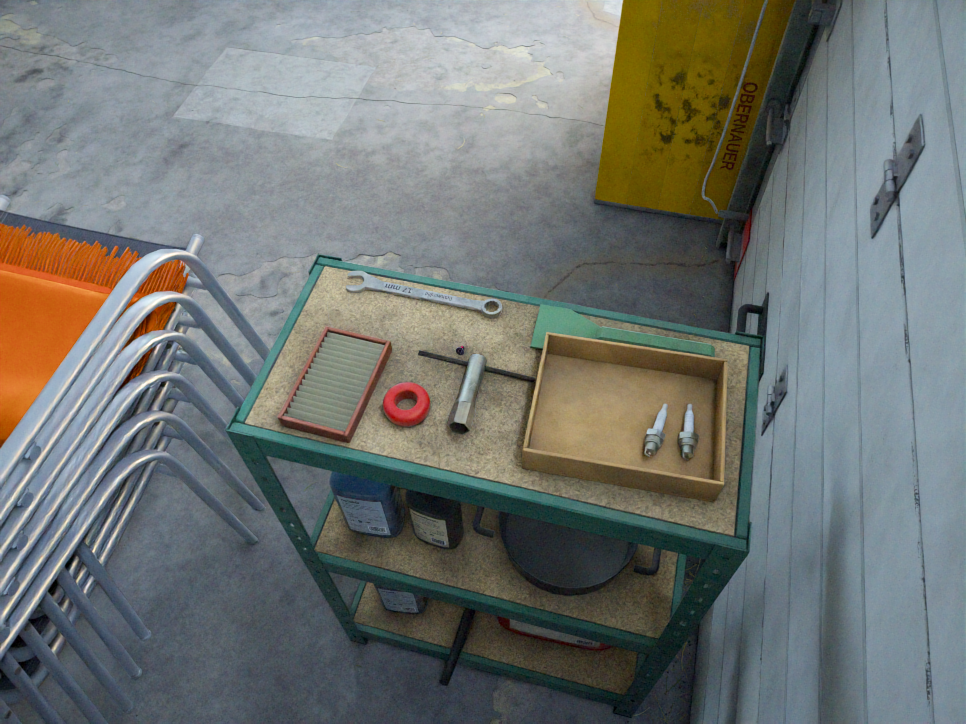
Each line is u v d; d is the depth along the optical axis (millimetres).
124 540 1821
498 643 1563
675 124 2168
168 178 2565
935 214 795
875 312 921
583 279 2258
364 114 2736
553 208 2434
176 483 1905
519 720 1572
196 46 3012
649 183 2332
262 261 2334
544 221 2401
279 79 2872
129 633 1694
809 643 915
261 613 1712
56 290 1319
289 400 922
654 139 2219
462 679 1620
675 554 1249
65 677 1271
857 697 742
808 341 1215
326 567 1278
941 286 742
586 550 1253
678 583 1220
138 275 1178
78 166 2613
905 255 858
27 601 1098
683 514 845
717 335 985
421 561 1253
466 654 1551
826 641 859
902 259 871
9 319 1343
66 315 1313
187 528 1835
